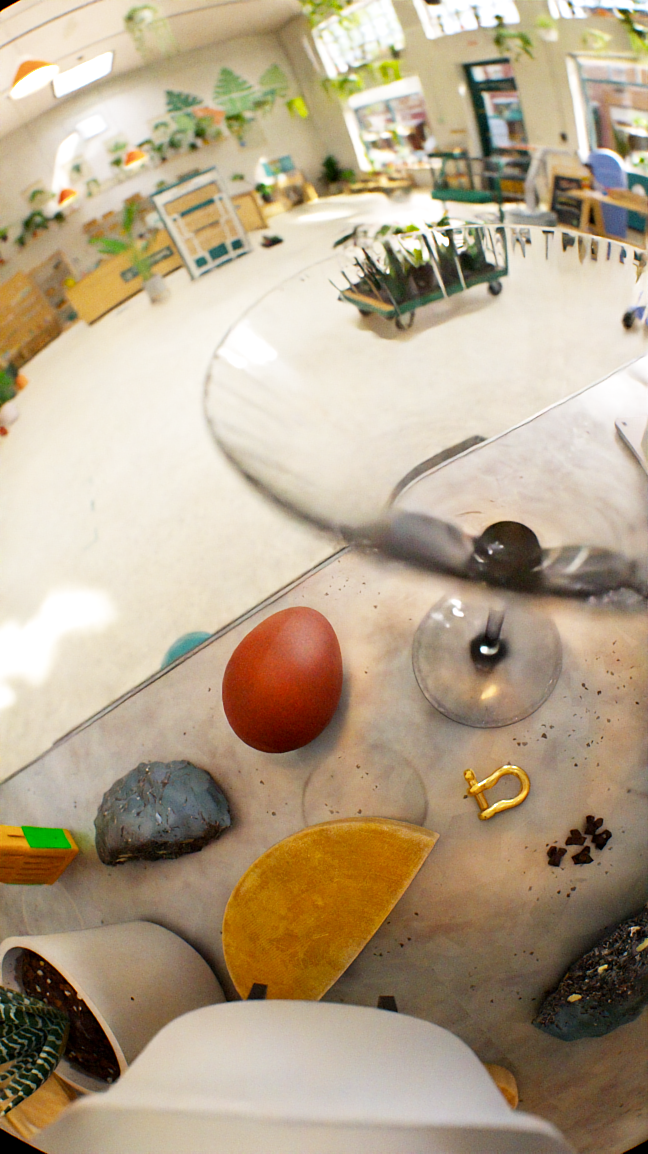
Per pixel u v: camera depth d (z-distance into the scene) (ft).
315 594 0.832
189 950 0.471
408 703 0.669
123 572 5.412
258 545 4.901
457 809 0.553
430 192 5.545
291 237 14.435
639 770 0.480
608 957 0.288
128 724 0.793
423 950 0.434
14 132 7.785
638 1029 0.186
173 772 0.639
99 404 9.332
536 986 0.335
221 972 0.465
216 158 17.421
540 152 5.674
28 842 0.537
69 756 0.787
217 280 12.972
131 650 4.653
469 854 0.508
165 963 0.400
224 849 0.606
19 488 8.596
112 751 0.767
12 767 4.228
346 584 0.823
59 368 14.484
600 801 0.481
